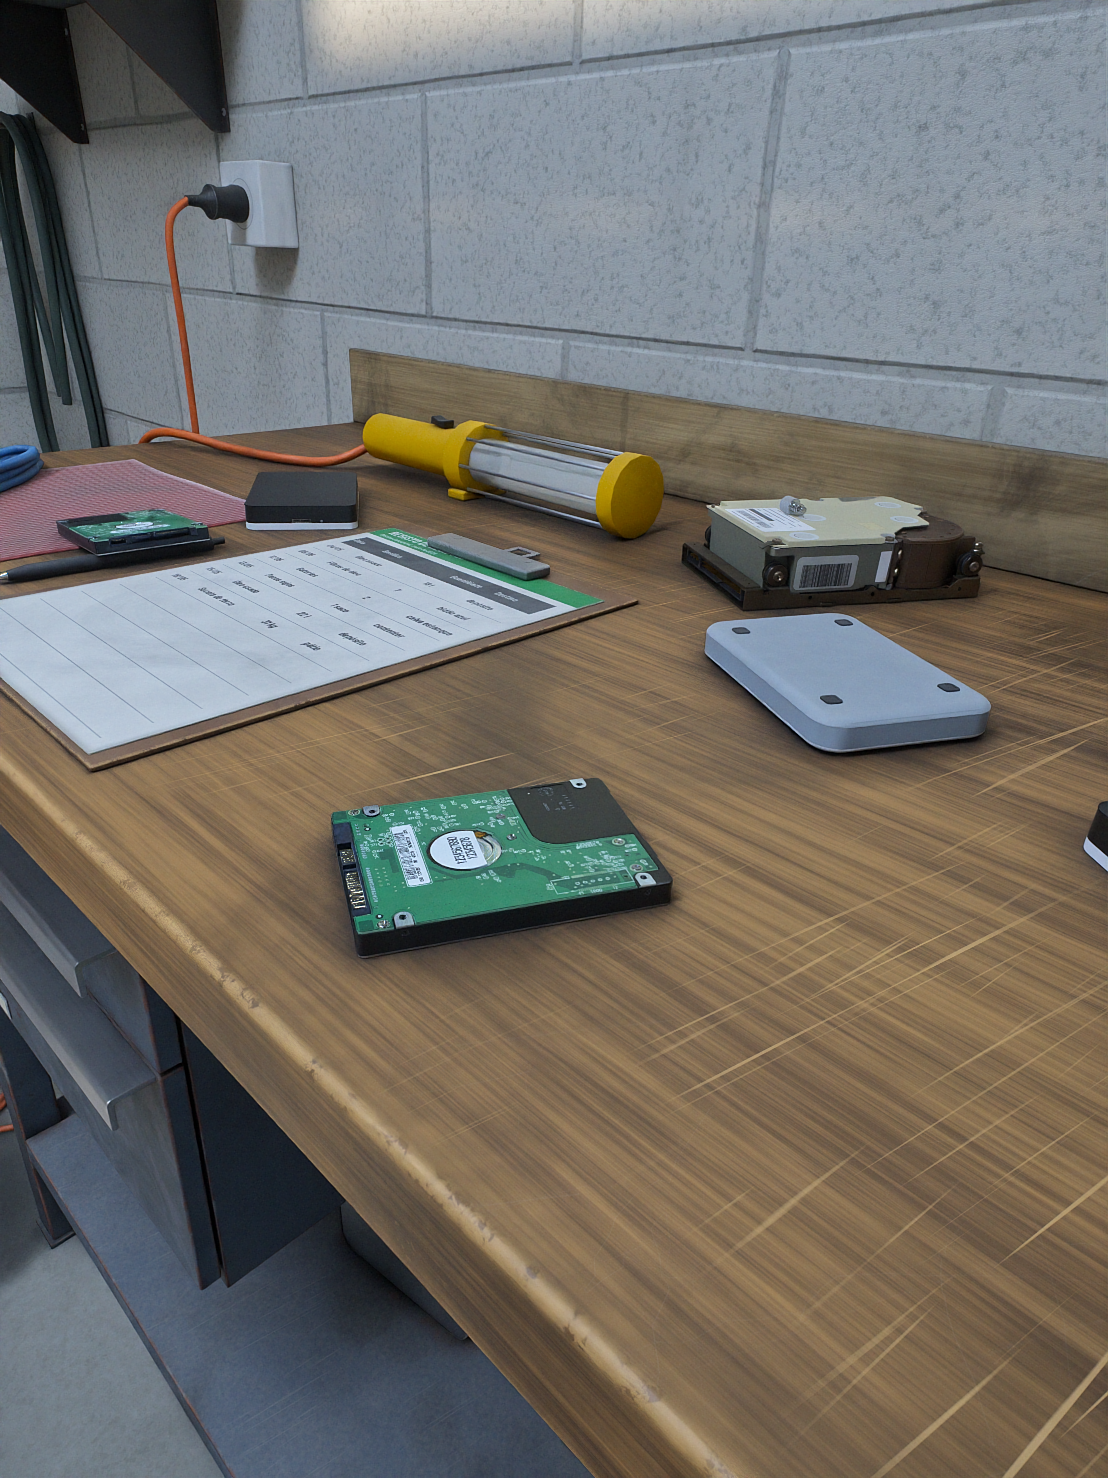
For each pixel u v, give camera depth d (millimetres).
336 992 267
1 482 760
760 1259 201
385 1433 815
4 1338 1048
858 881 324
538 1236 203
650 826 350
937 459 670
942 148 626
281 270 1170
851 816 361
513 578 599
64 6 1322
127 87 1288
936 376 670
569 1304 191
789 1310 191
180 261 1327
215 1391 841
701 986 274
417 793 366
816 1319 190
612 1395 183
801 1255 202
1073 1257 204
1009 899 317
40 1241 1147
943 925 304
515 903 291
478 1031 256
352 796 363
